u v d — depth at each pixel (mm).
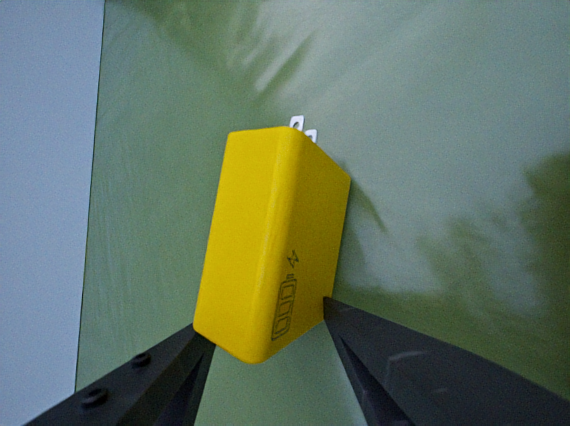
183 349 67
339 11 130
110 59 321
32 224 249
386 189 105
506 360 78
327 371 109
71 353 255
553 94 80
